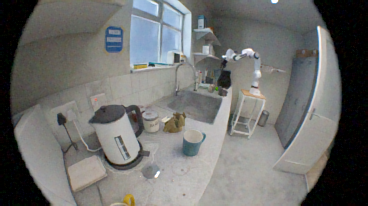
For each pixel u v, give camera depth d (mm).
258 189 522
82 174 163
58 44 178
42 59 124
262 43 1461
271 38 1275
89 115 390
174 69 999
